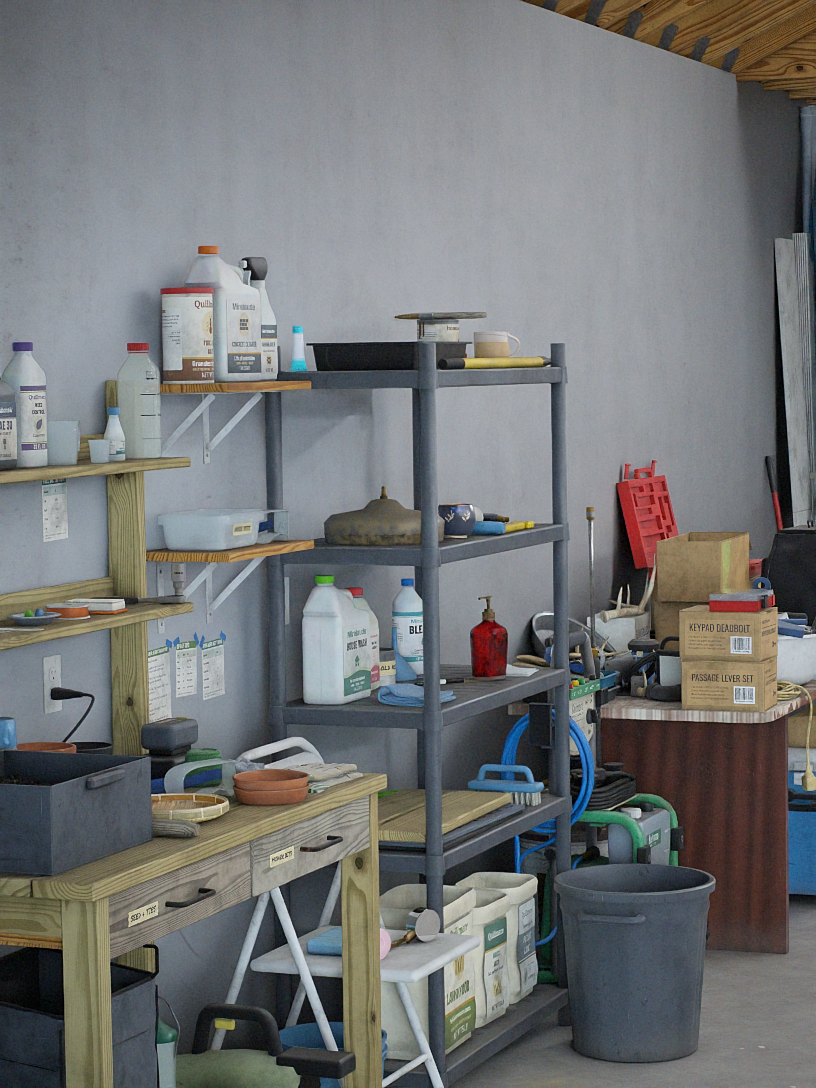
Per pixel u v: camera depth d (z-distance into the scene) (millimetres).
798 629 8036
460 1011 6490
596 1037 6741
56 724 5584
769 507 10865
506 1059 6769
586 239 8709
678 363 9672
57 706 5578
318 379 6253
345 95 6918
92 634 5722
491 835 6542
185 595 5662
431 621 6187
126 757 4881
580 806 7279
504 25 7990
